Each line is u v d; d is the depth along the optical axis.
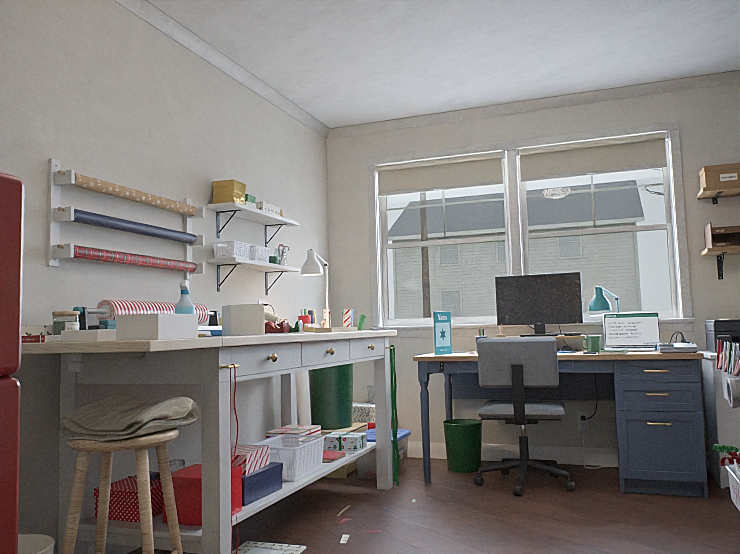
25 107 2.333
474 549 2.610
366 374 4.674
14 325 0.099
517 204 4.390
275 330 3.415
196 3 2.958
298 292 4.333
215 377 2.110
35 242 2.343
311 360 2.771
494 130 4.478
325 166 4.879
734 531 2.740
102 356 2.038
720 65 3.847
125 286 2.771
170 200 2.969
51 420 2.366
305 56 3.565
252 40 3.351
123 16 2.852
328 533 2.866
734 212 3.928
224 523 2.088
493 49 3.540
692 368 3.308
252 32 3.261
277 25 3.194
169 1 2.934
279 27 3.215
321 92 4.112
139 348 1.748
